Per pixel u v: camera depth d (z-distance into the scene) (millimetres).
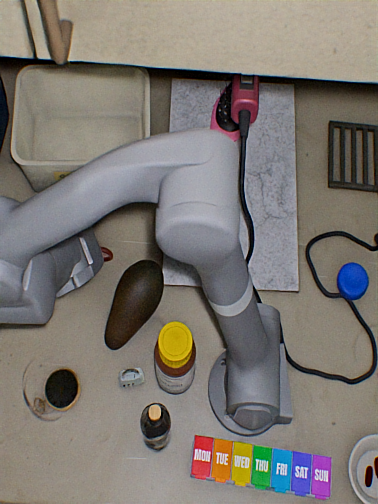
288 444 957
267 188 1087
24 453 948
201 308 1024
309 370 988
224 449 928
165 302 1026
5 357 994
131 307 961
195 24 536
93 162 572
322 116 1143
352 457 934
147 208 1079
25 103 1071
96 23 542
